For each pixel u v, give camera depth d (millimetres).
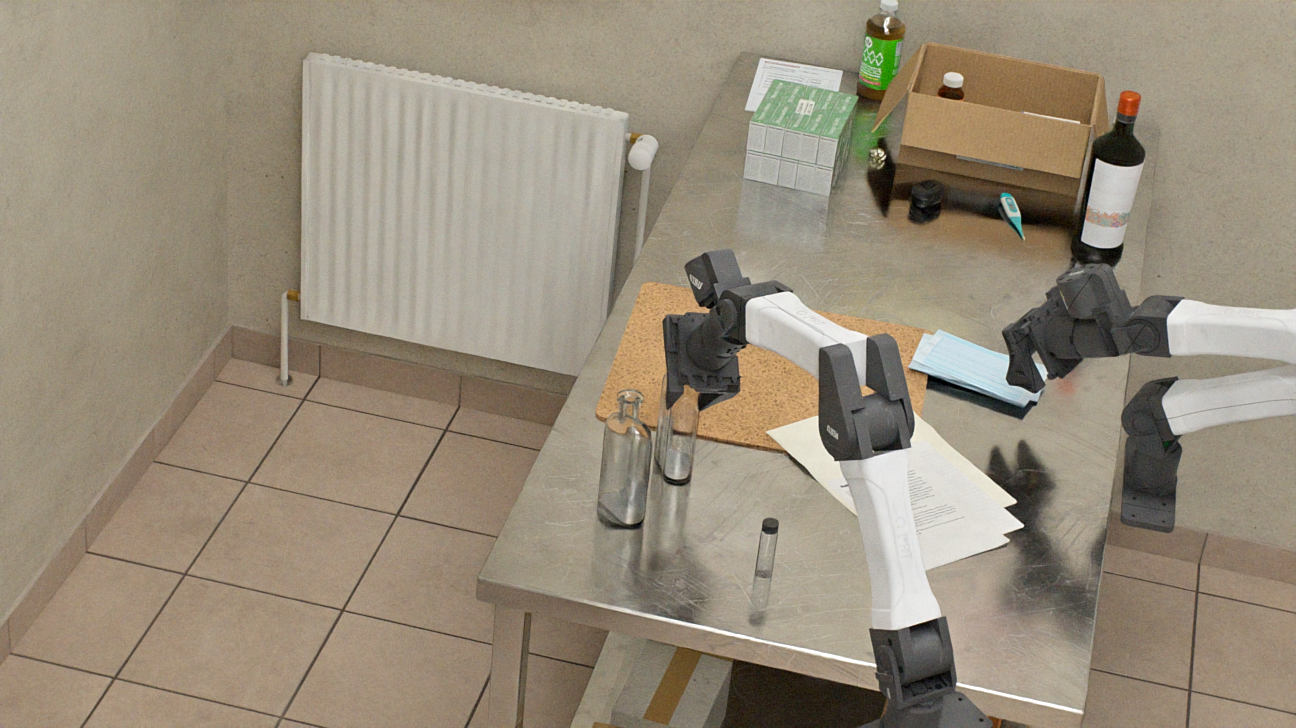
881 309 3495
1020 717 2796
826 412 2630
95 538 4299
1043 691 2796
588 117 4286
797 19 4164
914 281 3572
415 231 4502
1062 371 3184
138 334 4328
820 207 3739
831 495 3089
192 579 4234
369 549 4354
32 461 3970
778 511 3048
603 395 3228
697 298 2884
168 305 4448
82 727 3891
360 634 4150
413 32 4356
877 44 4020
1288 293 4220
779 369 3324
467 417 4740
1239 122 4072
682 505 3040
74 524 4208
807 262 3590
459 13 4314
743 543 2984
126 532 4329
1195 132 4101
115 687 3977
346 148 4450
